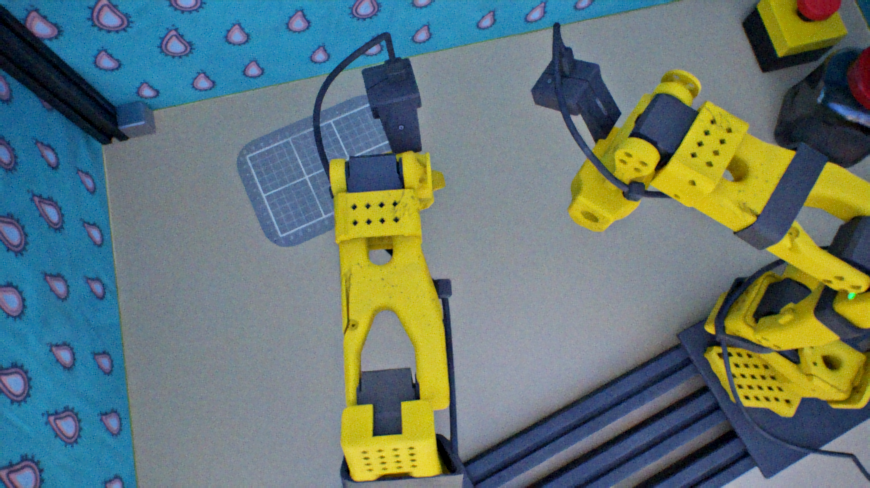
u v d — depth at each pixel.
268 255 0.606
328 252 0.607
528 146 0.638
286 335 0.585
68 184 0.550
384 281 0.343
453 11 0.602
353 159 0.356
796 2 0.622
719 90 0.655
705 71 0.661
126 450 0.544
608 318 0.591
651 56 0.666
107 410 0.528
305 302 0.594
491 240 0.611
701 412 0.544
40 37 0.502
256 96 0.652
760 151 0.335
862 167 0.632
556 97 0.360
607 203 0.403
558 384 0.574
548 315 0.591
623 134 0.371
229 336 0.585
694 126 0.329
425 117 0.646
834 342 0.478
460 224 0.615
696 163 0.323
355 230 0.342
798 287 0.431
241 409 0.567
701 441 0.561
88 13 0.489
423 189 0.389
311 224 0.612
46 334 0.467
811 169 0.330
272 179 0.625
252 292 0.596
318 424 0.564
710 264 0.605
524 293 0.597
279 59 0.611
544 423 0.536
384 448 0.302
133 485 0.542
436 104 0.650
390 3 0.567
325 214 0.615
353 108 0.646
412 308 0.339
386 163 0.355
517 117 0.646
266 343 0.583
